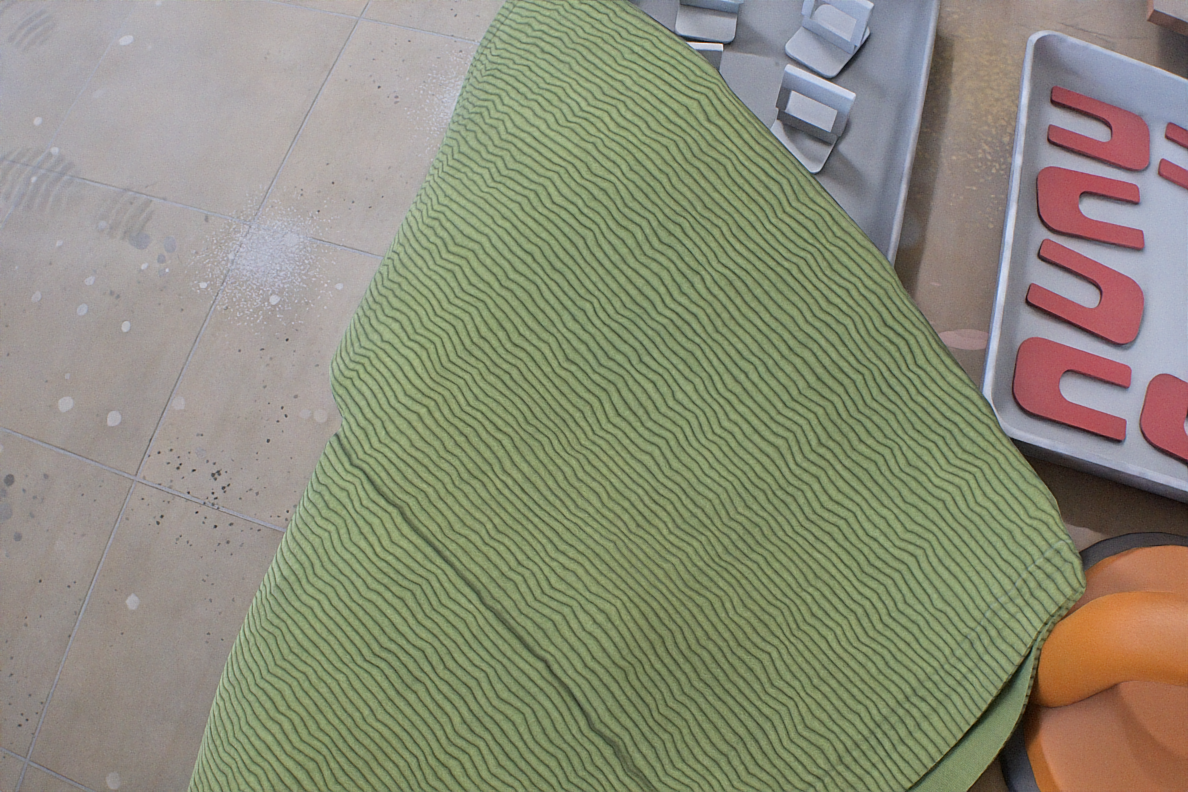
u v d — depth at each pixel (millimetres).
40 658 1092
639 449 337
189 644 1104
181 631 1109
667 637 308
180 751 1062
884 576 324
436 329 344
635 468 334
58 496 1161
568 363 342
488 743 301
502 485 325
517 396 339
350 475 327
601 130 346
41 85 1377
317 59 1388
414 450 328
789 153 341
